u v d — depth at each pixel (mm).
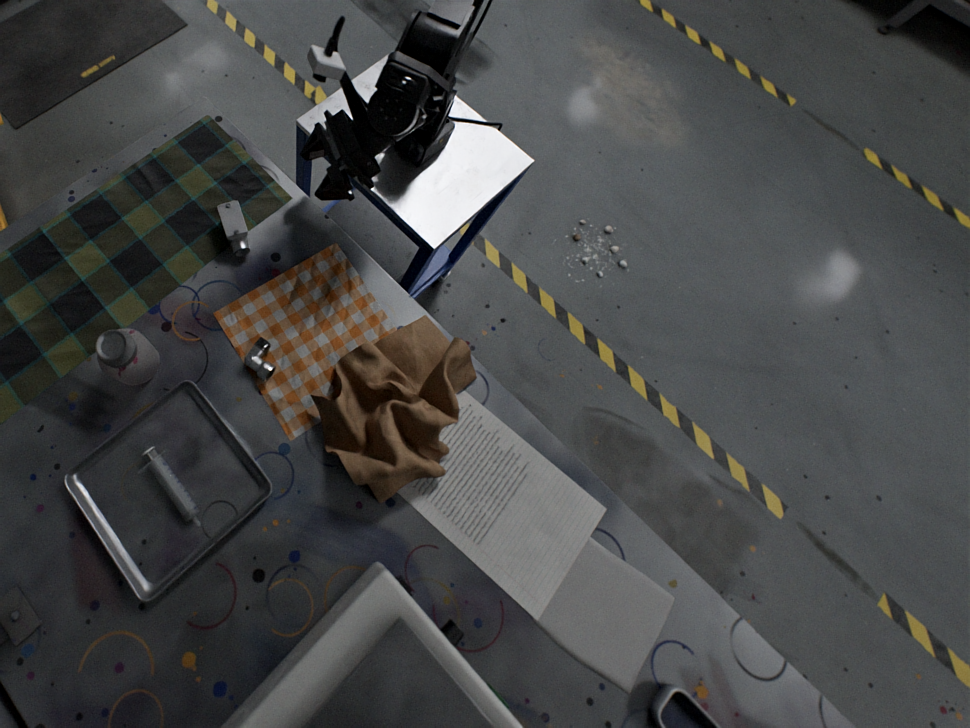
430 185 1021
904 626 1400
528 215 1820
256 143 1892
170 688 580
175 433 675
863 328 1708
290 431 683
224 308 741
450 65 597
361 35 2096
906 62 2139
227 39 2066
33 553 623
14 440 669
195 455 667
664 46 2127
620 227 1815
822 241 1821
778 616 1399
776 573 1436
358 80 1110
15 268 753
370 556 634
